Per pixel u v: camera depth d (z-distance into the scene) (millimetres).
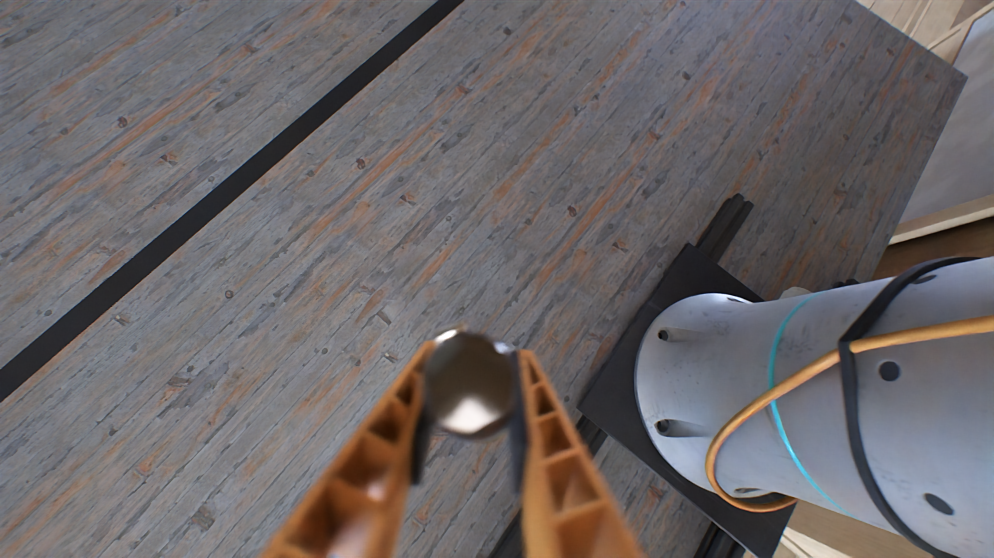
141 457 290
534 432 68
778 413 201
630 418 312
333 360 323
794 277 391
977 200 829
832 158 435
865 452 161
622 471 326
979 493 128
